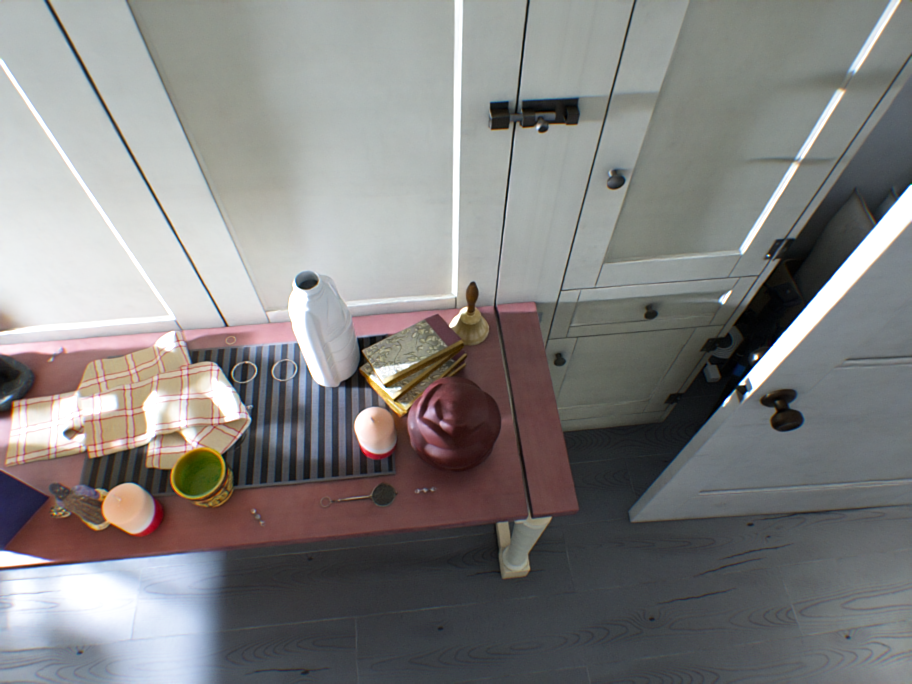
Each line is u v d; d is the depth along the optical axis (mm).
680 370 1690
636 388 1774
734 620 1682
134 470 1095
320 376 1134
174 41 752
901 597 1719
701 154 1015
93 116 820
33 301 1145
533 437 1149
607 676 1603
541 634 1656
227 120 859
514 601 1700
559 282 1271
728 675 1608
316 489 1088
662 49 830
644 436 1976
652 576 1742
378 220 1066
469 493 1090
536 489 1095
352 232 1084
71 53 741
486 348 1252
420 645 1636
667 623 1676
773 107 945
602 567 1753
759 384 1057
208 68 788
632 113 919
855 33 845
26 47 728
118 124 835
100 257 1065
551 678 1599
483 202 1047
